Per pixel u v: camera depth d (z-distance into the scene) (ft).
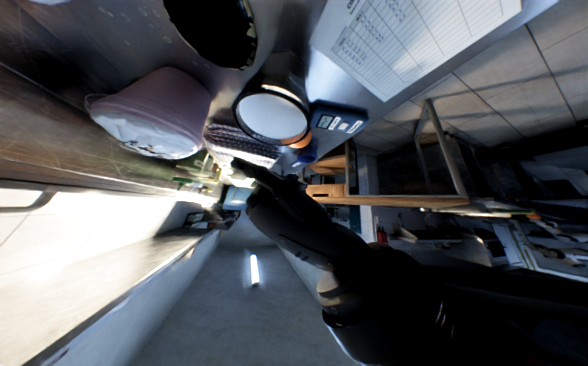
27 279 1.143
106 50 0.482
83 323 0.825
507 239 8.587
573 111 2.780
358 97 0.588
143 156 0.925
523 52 1.911
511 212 2.952
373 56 0.429
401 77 0.486
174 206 3.195
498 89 2.460
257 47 0.434
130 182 0.882
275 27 0.382
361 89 0.549
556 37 1.735
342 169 4.447
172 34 0.418
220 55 0.437
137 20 0.392
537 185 5.218
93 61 0.527
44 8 0.383
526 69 2.113
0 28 0.368
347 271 0.211
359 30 0.371
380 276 0.168
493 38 0.366
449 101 2.791
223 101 0.678
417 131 3.744
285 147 1.139
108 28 0.417
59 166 0.548
